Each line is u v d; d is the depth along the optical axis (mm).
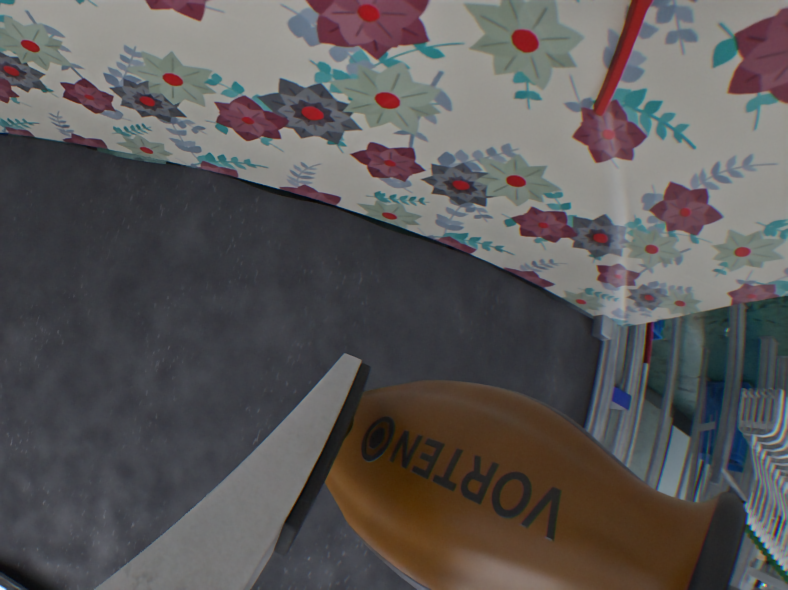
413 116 253
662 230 108
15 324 631
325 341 478
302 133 358
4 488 608
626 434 494
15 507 601
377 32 198
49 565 574
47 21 323
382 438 58
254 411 503
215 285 537
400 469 51
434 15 158
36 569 581
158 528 530
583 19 74
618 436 510
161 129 472
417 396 58
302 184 465
